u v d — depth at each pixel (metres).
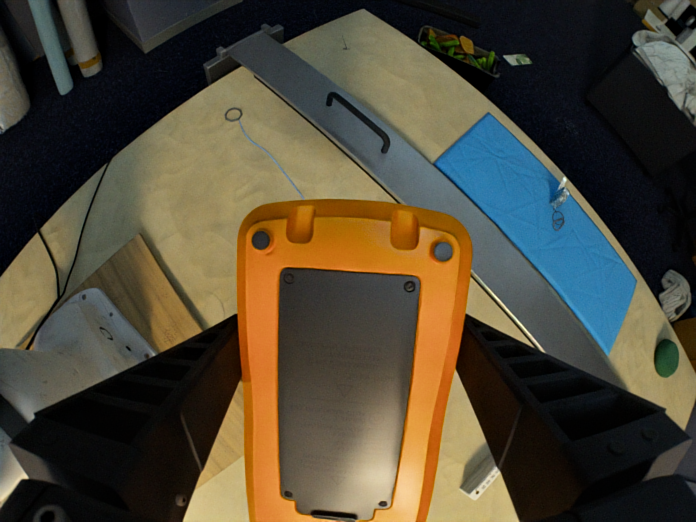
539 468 0.059
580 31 2.313
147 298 0.404
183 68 1.503
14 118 1.216
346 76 0.563
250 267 0.113
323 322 0.112
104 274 0.402
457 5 1.997
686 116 1.357
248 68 0.518
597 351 0.466
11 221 1.150
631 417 0.061
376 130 0.471
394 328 0.110
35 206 1.194
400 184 0.489
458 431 0.425
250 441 0.121
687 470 0.915
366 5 1.827
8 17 1.018
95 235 0.426
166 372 0.092
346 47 0.585
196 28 1.602
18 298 0.375
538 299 0.473
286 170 0.495
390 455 0.113
